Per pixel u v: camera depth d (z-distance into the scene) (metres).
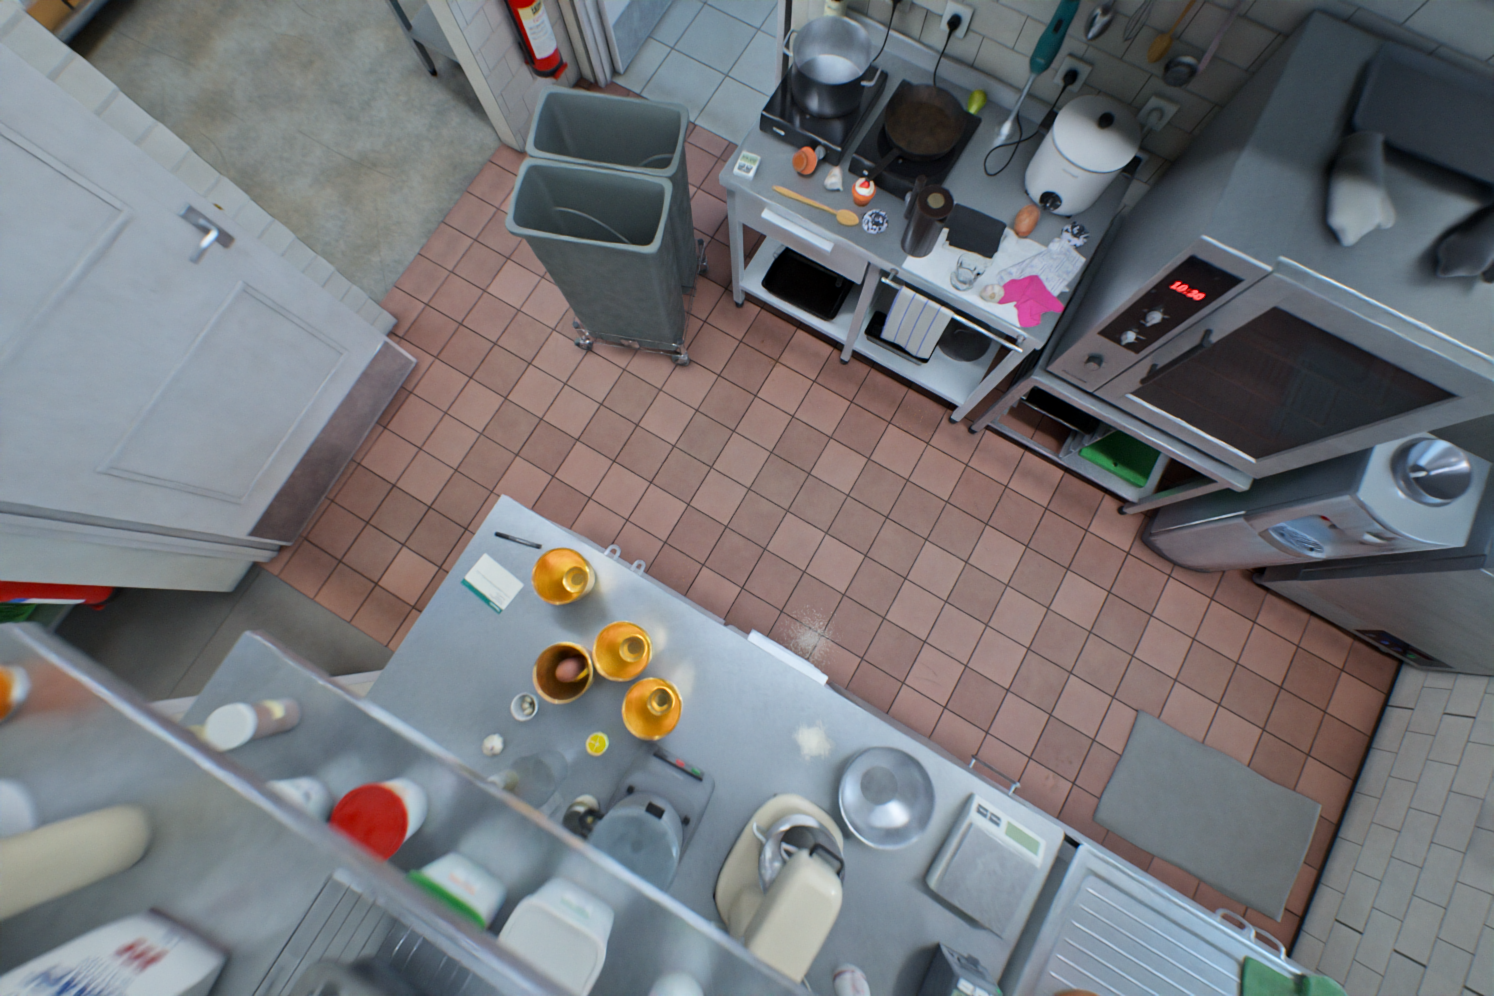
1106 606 2.476
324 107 2.907
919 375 2.445
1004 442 2.602
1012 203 1.868
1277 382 1.855
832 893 1.130
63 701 0.649
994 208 1.864
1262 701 2.408
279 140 2.874
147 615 2.472
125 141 1.432
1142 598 2.481
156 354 1.711
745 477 2.575
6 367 1.434
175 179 1.555
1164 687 2.418
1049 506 2.551
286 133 2.881
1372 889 2.116
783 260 2.529
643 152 2.101
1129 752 2.365
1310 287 1.230
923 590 2.488
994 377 2.130
